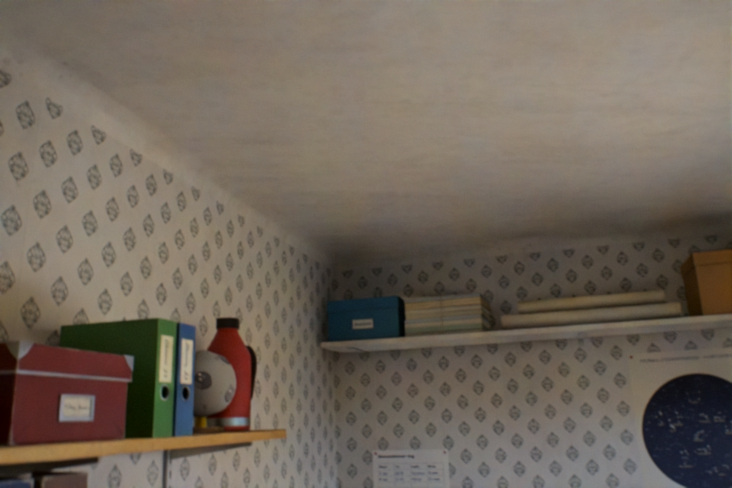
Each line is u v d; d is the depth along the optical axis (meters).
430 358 2.501
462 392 2.433
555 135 1.548
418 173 1.769
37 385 0.814
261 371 1.945
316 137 1.520
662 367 2.251
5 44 1.072
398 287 2.612
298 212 2.073
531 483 2.281
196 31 1.084
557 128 1.509
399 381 2.514
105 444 0.900
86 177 1.270
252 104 1.348
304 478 2.174
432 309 2.320
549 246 2.474
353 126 1.468
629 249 2.387
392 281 2.626
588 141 1.587
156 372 1.051
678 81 1.299
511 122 1.471
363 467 2.469
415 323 2.323
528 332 2.177
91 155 1.291
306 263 2.411
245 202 1.922
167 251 1.524
